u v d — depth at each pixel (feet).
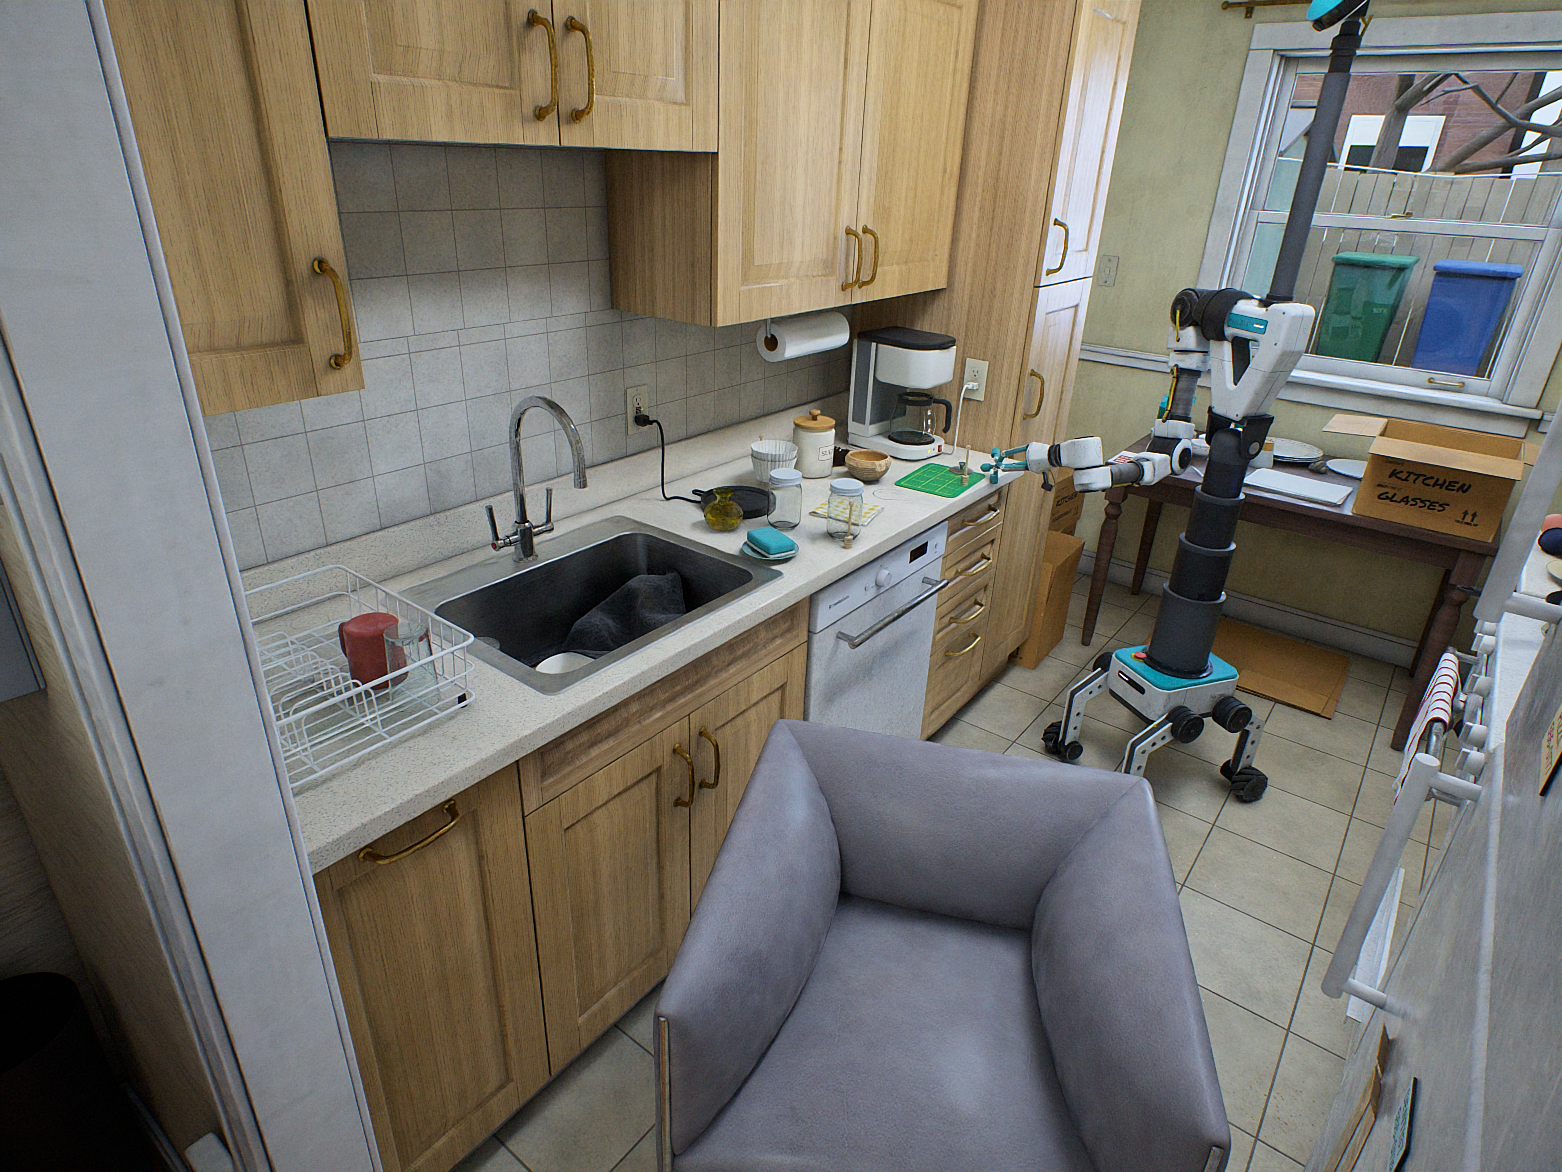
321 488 5.338
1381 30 9.579
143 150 3.356
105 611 2.379
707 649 5.344
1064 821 5.111
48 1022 4.844
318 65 3.736
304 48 3.677
